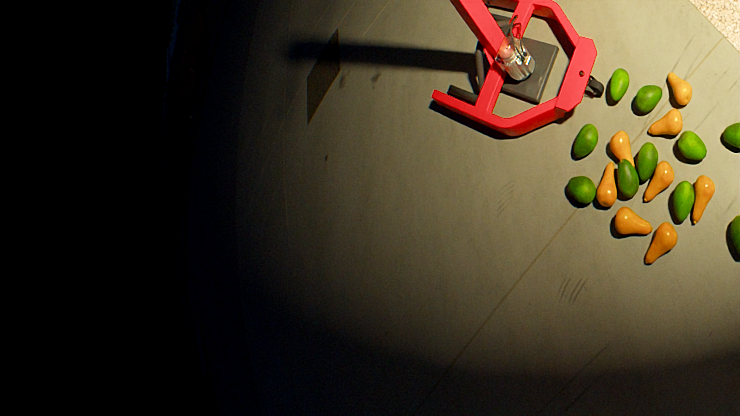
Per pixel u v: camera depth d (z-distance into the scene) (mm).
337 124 1055
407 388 737
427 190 977
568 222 962
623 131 1012
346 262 852
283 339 645
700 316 880
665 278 915
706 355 844
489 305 865
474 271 897
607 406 790
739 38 1185
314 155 995
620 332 861
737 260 933
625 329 864
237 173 881
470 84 1120
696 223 956
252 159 942
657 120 1076
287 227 849
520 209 970
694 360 839
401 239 910
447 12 1246
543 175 1009
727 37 1186
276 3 1482
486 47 980
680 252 940
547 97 1102
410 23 1236
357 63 1170
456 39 1193
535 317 864
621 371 825
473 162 1018
